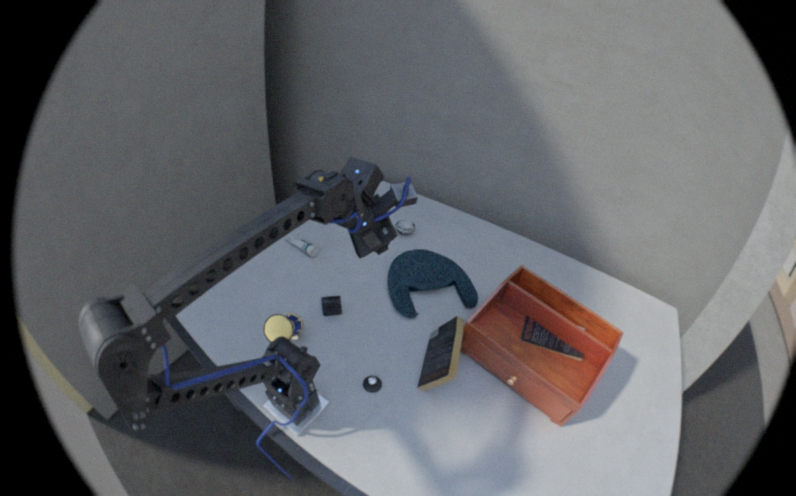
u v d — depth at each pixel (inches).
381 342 33.56
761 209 27.38
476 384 30.37
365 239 24.75
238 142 57.03
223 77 47.06
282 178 85.68
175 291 11.49
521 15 36.98
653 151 36.43
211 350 29.47
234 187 60.83
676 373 30.80
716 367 67.23
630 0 26.87
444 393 29.38
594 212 46.45
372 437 25.19
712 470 40.10
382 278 41.26
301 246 43.11
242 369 17.91
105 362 7.71
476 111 49.16
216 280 13.63
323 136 69.66
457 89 48.80
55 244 27.92
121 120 33.29
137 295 10.48
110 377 7.95
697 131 30.65
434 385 28.37
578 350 29.16
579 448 24.49
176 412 50.31
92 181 32.26
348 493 20.92
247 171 62.21
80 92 23.87
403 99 54.88
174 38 34.51
